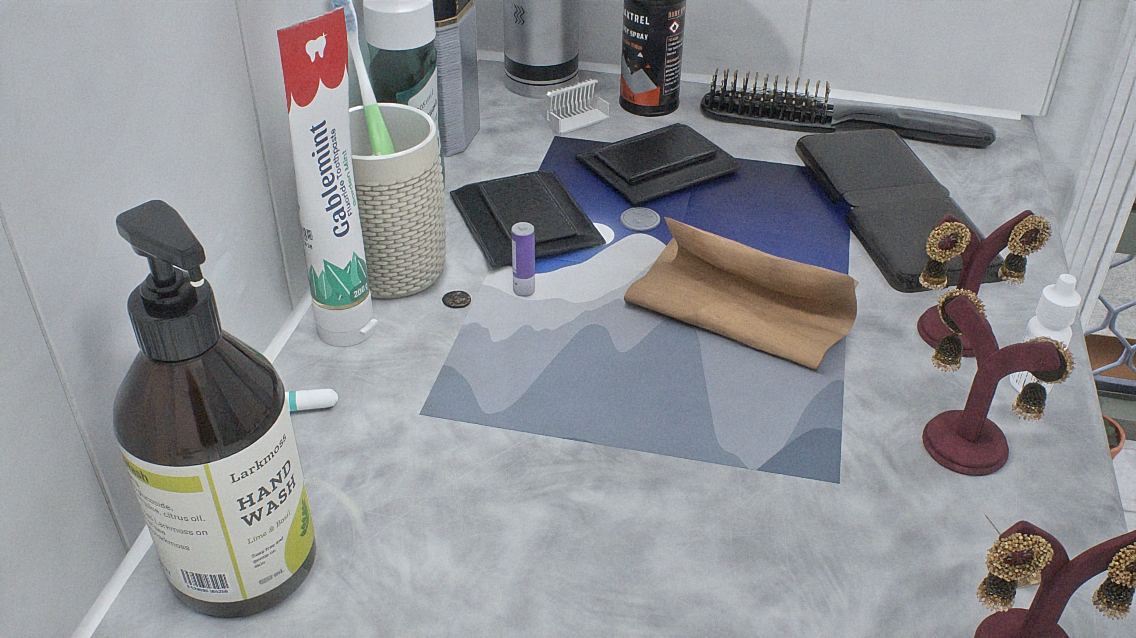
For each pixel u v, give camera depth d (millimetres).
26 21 405
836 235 769
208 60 541
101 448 497
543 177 808
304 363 655
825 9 898
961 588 527
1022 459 596
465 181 821
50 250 440
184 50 518
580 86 888
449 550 543
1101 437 612
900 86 924
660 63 876
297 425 612
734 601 520
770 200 804
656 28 857
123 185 485
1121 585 448
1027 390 553
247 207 606
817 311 690
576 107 906
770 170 838
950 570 536
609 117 904
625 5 863
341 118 603
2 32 393
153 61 493
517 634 505
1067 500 572
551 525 557
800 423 617
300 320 687
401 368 652
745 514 564
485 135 878
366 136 701
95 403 488
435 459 593
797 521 560
